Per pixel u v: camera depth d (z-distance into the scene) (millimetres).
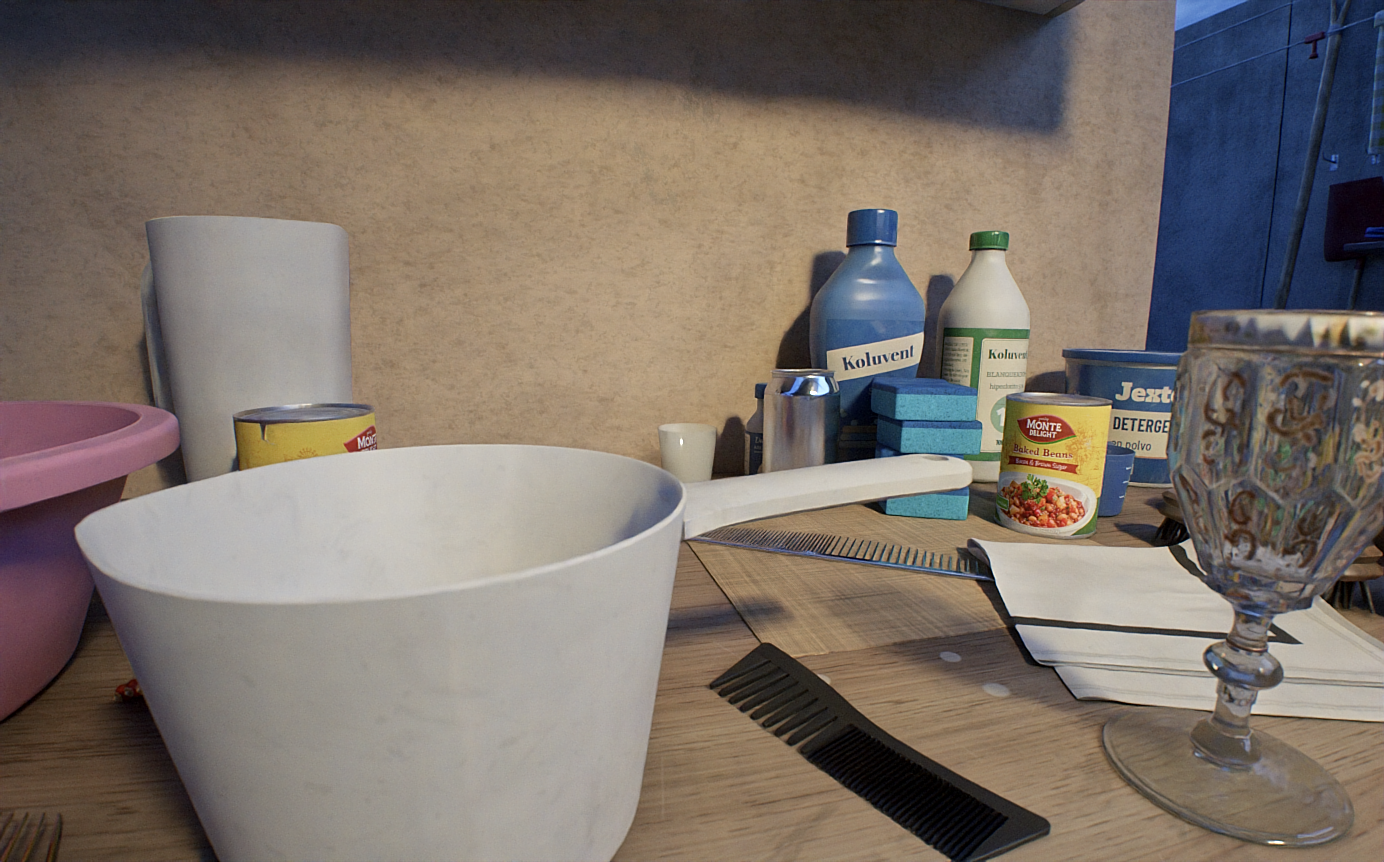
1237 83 2221
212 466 413
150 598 113
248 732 119
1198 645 299
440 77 553
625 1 580
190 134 511
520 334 610
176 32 494
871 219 586
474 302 594
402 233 568
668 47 597
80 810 187
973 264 636
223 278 389
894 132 670
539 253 601
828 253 675
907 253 698
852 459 612
